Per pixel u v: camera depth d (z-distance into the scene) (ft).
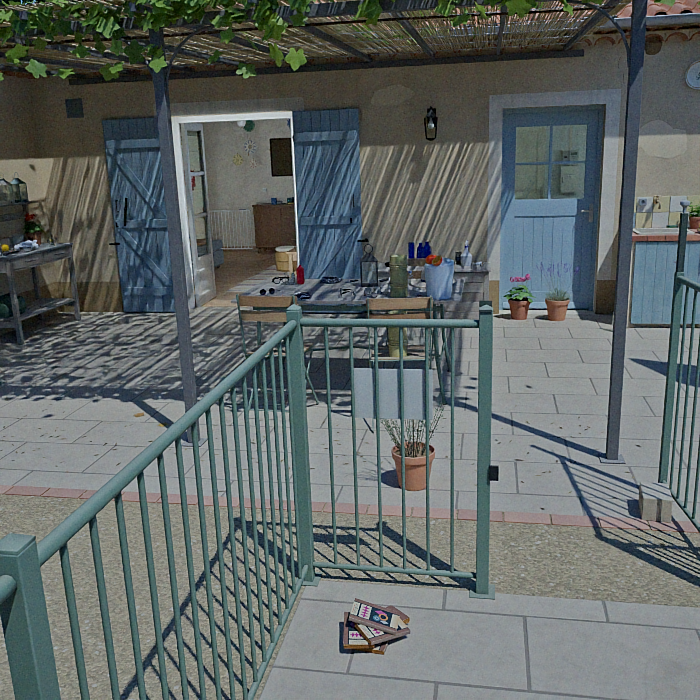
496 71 23.849
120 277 27.888
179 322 14.437
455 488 12.742
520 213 25.520
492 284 25.633
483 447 9.146
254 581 10.187
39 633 3.863
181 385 19.031
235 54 21.999
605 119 23.645
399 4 12.255
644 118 23.425
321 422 16.086
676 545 10.714
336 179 25.480
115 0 12.440
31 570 3.787
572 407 16.436
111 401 17.976
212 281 30.394
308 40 19.264
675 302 11.328
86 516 4.367
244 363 7.331
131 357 21.883
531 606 9.406
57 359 21.955
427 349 9.017
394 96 24.603
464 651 8.617
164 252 27.313
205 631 9.152
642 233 22.638
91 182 27.315
